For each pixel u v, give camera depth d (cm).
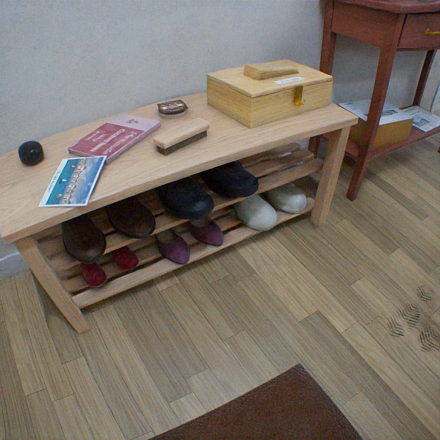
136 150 73.2
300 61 107.6
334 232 116.2
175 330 90.6
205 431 68.7
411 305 92.6
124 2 67.3
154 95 91.2
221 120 82.5
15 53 62.5
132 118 81.5
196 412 73.3
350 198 127.9
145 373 81.1
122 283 93.3
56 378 78.3
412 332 85.8
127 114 86.7
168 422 71.2
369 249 110.1
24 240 59.7
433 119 144.8
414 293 95.8
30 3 57.2
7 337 86.1
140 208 83.6
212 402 75.3
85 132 80.7
